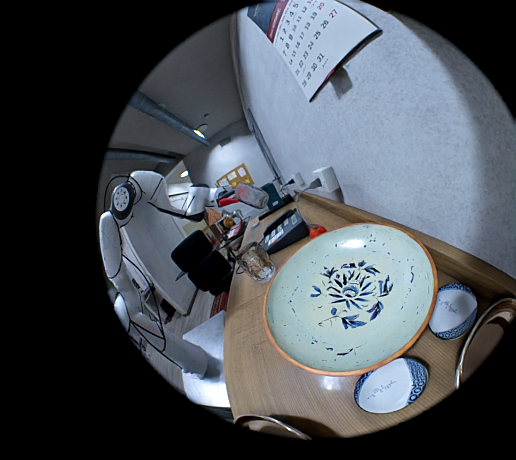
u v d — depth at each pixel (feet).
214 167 8.296
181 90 1.611
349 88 0.582
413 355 0.282
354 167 1.094
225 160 8.512
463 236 0.427
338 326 0.593
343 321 0.610
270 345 0.608
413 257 0.649
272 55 0.761
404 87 0.326
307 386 0.312
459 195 0.389
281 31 0.333
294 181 2.989
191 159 7.213
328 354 0.418
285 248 1.662
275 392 0.272
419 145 0.477
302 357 0.397
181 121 3.083
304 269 1.057
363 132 0.764
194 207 1.416
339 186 1.526
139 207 3.552
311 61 0.559
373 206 1.152
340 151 1.133
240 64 1.705
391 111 0.488
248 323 0.816
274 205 3.396
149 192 0.661
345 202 1.635
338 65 0.471
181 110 2.683
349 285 0.817
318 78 0.671
